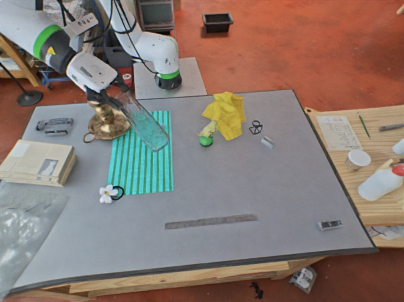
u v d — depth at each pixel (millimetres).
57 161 877
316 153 968
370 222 1049
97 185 887
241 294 1455
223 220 804
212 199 850
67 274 712
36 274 715
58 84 2647
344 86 2600
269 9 3693
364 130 1092
